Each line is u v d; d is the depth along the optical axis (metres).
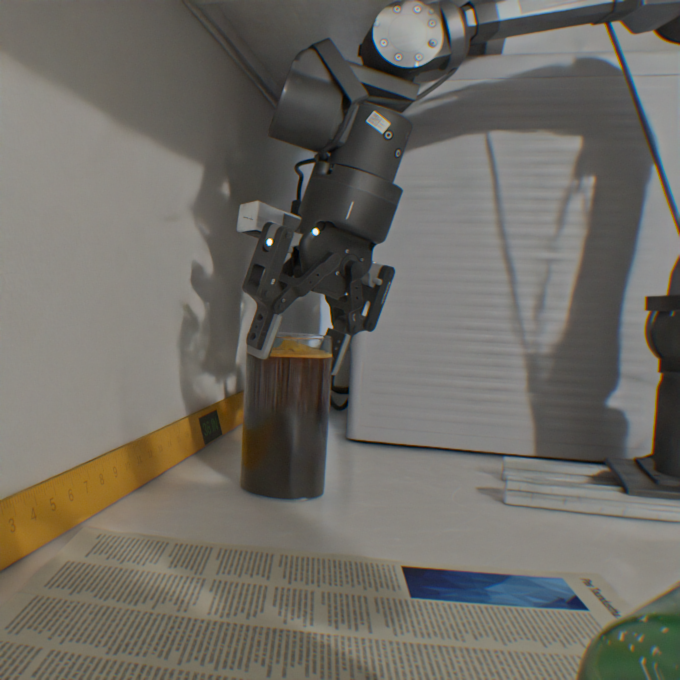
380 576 0.429
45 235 0.483
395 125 0.568
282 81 1.070
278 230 0.563
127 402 0.622
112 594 0.393
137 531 0.503
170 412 0.724
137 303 0.634
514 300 0.763
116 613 0.369
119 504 0.565
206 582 0.415
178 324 0.736
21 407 0.463
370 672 0.314
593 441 0.731
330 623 0.364
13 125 0.442
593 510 0.558
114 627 0.353
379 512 0.564
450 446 0.786
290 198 1.246
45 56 0.473
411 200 0.805
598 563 0.449
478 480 0.670
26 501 0.457
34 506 0.464
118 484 0.577
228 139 0.878
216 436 0.823
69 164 0.510
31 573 0.419
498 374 0.768
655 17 0.571
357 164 0.573
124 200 0.600
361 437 0.822
